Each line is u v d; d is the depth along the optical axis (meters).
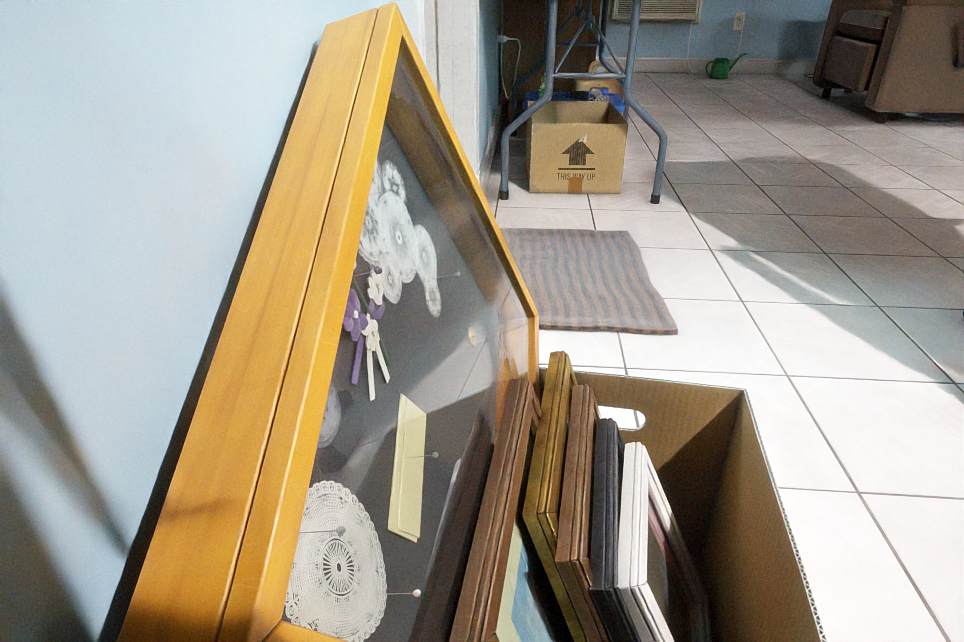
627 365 1.239
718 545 0.745
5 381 0.205
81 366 0.240
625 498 0.610
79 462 0.242
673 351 1.284
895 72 2.970
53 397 0.227
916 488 0.946
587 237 1.809
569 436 0.615
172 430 0.305
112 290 0.257
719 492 0.767
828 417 1.095
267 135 0.401
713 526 0.780
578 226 1.904
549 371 0.677
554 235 1.820
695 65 4.627
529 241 1.783
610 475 0.598
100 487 0.254
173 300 0.302
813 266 1.647
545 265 1.640
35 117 0.213
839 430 1.065
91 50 0.239
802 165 2.483
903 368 1.229
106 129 0.249
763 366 1.236
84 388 0.243
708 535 0.802
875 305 1.458
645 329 1.341
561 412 0.614
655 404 0.735
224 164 0.346
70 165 0.230
